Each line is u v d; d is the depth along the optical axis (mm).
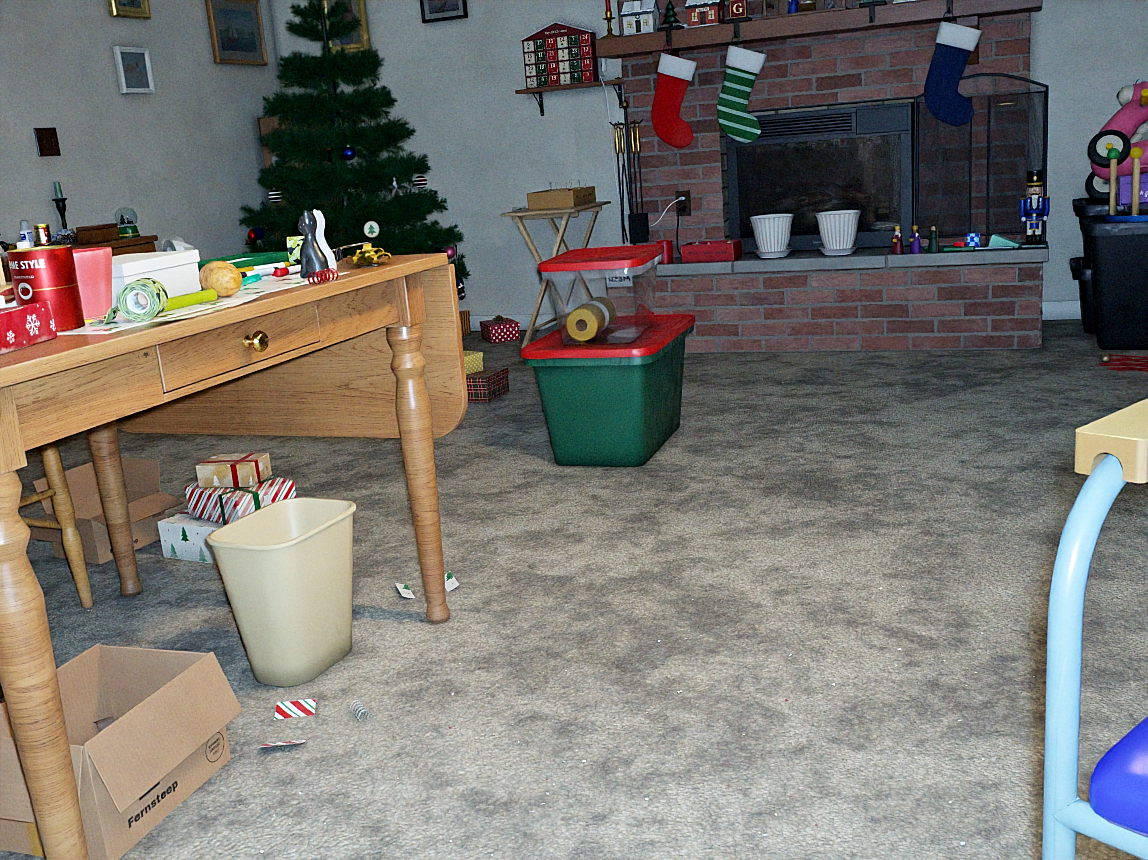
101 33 5026
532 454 3626
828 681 1998
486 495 3239
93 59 4985
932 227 4586
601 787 1731
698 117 5058
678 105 4824
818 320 4839
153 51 5326
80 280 1621
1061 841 811
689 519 2894
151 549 3013
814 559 2559
